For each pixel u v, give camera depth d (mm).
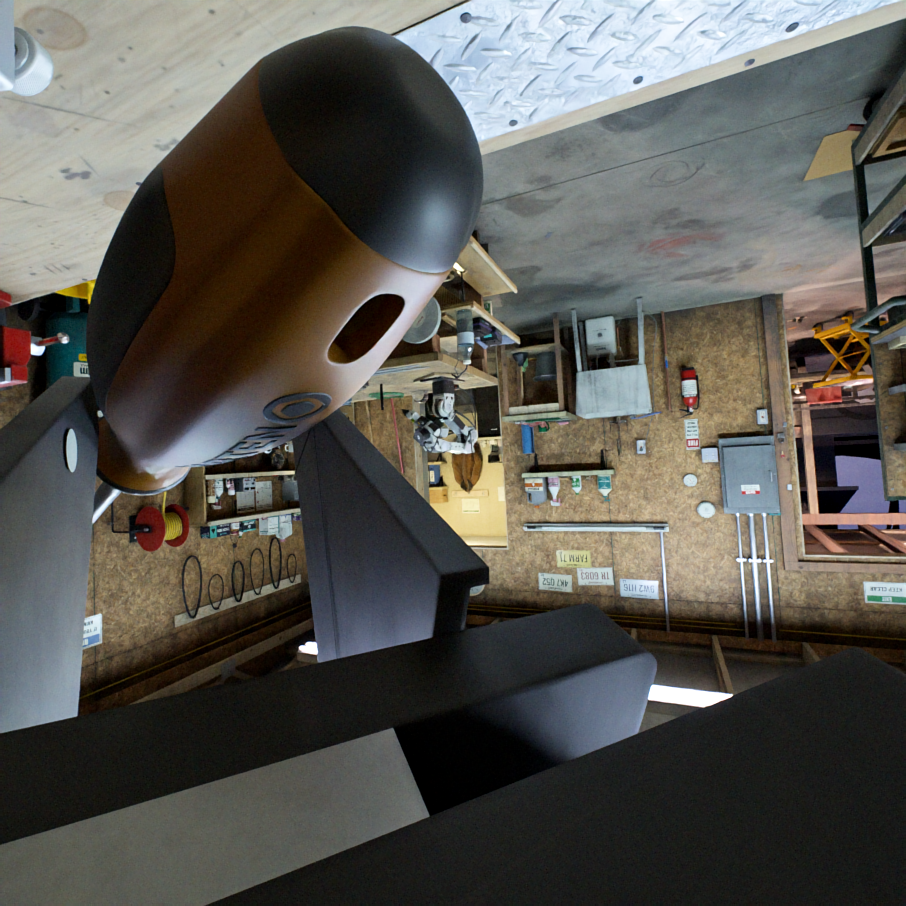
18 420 61
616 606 4294
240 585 4574
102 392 63
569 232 2617
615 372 3796
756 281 3543
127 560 3641
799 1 366
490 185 2134
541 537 4583
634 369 3740
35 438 56
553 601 4521
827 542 5966
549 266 3068
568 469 4496
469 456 7266
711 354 4039
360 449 65
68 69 398
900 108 1499
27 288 837
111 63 394
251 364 50
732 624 3917
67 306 3017
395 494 53
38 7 345
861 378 4418
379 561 53
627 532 4272
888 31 1435
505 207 2326
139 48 382
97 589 3439
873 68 1575
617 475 4319
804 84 1630
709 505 3985
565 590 4478
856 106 1749
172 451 69
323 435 76
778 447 3795
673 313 4165
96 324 58
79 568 73
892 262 3307
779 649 3792
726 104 1706
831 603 3665
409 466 5178
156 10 351
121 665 3551
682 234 2711
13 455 51
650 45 399
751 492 3788
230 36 375
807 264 3261
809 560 3728
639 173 2099
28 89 236
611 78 432
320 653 82
